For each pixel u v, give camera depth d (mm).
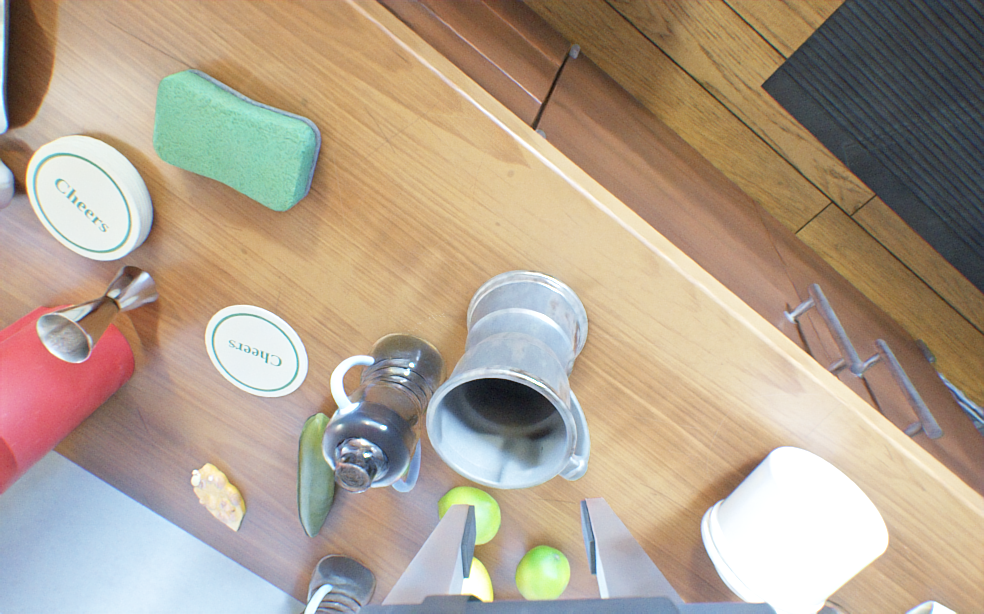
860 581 580
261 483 667
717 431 528
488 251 486
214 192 506
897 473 516
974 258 1186
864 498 494
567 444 393
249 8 431
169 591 682
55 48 471
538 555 607
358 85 443
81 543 662
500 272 493
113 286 541
